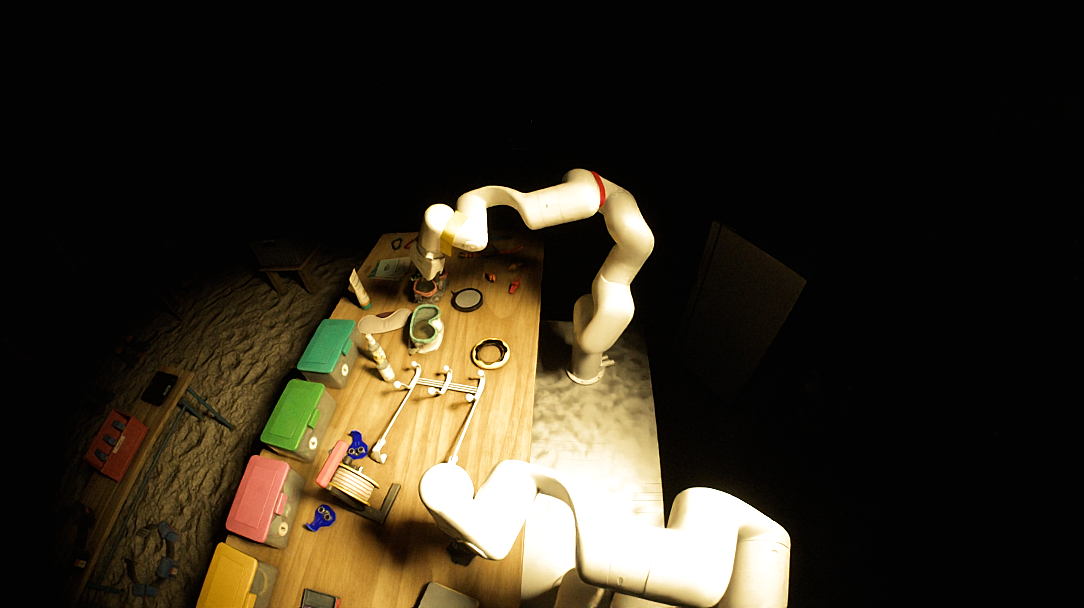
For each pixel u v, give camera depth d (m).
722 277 1.378
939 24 1.979
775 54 15.359
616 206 0.759
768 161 4.169
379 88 5.363
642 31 19.280
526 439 0.811
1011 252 0.849
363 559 0.585
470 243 0.767
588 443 0.964
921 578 0.759
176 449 1.365
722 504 0.324
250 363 1.878
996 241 0.936
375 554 0.596
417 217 3.111
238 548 0.549
